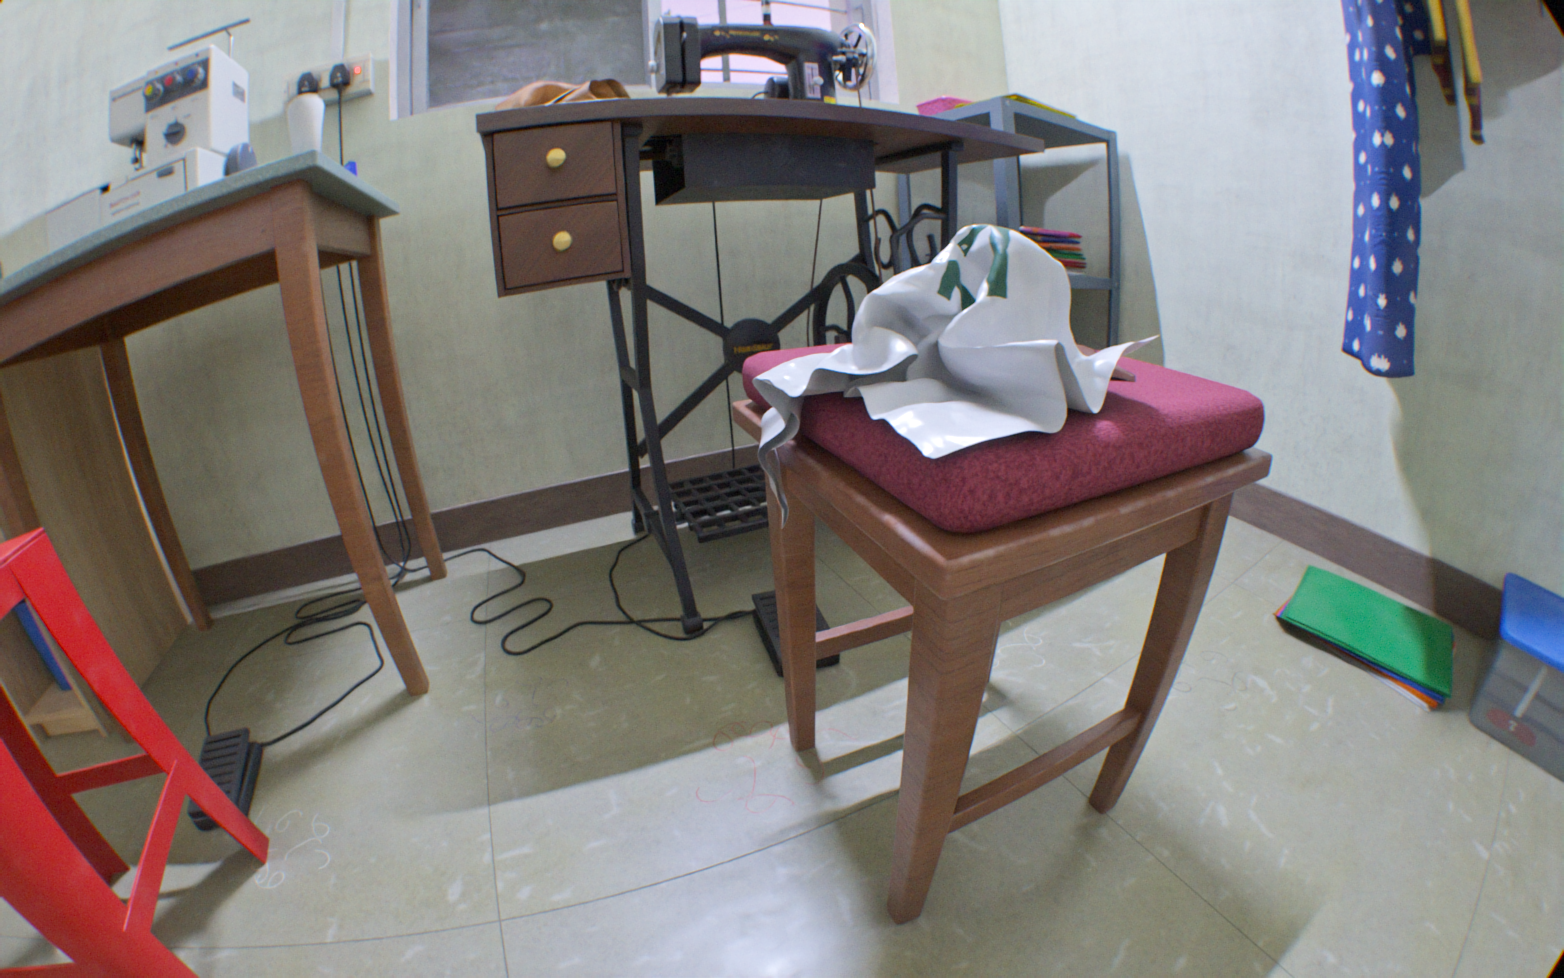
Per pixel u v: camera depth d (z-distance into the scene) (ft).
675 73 2.441
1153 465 0.915
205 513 2.955
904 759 1.162
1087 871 1.423
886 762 2.023
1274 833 1.300
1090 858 1.466
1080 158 4.025
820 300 3.781
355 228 2.367
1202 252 3.286
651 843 1.725
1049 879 1.433
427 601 3.241
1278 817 1.351
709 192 2.715
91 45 1.319
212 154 1.496
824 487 1.150
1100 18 3.221
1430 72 1.239
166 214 1.211
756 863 1.644
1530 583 1.253
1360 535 2.506
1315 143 2.159
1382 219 1.231
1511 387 1.391
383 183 2.900
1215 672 2.135
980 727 2.129
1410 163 1.105
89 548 1.889
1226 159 2.822
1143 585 2.895
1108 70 3.399
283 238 1.567
